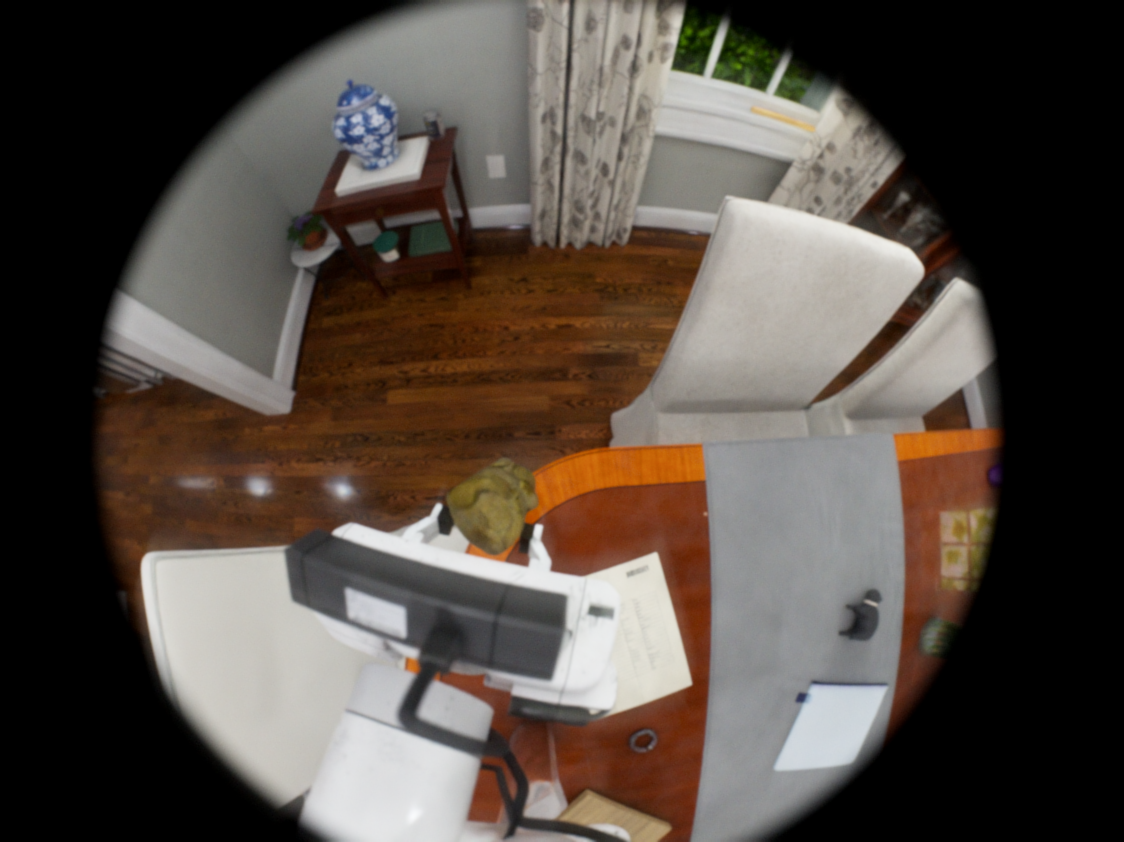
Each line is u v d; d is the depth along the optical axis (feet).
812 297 1.578
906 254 1.301
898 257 1.278
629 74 2.241
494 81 2.619
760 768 1.381
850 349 1.957
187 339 2.452
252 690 1.188
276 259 3.812
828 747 1.366
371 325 4.646
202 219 2.358
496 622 0.389
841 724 1.389
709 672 1.541
